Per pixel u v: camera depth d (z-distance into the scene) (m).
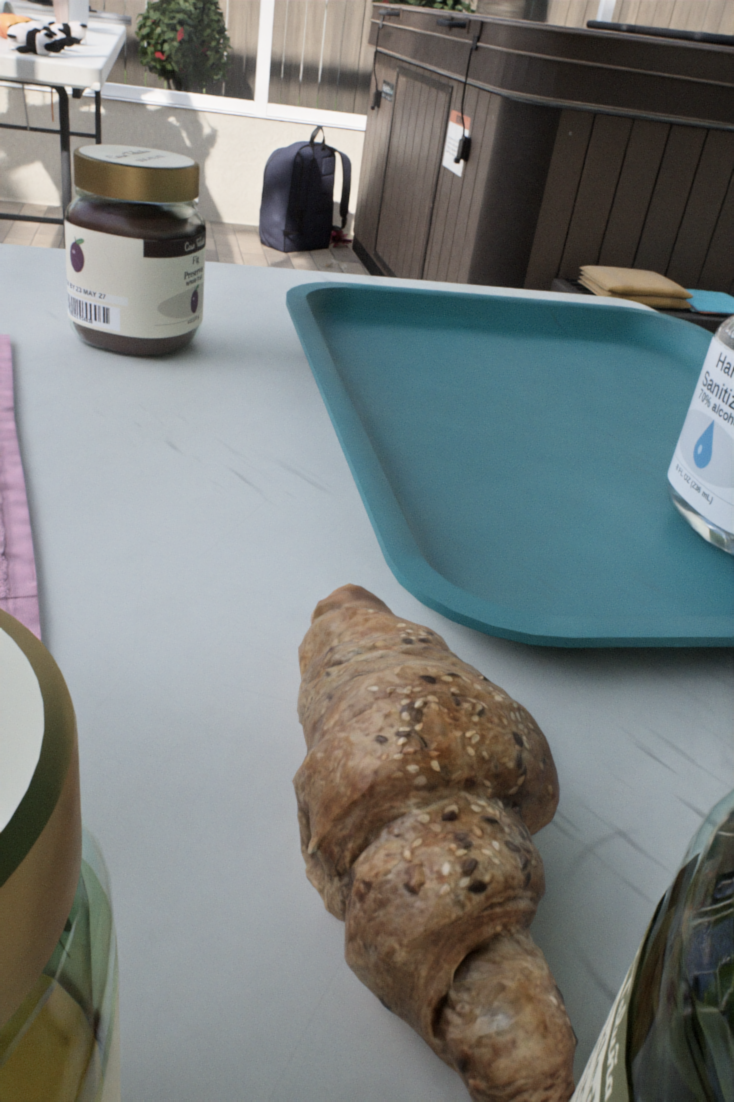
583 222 2.436
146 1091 0.177
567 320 0.659
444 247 2.789
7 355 0.478
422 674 0.222
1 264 0.627
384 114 3.536
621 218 2.450
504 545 0.377
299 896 0.220
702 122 2.345
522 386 0.548
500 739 0.210
